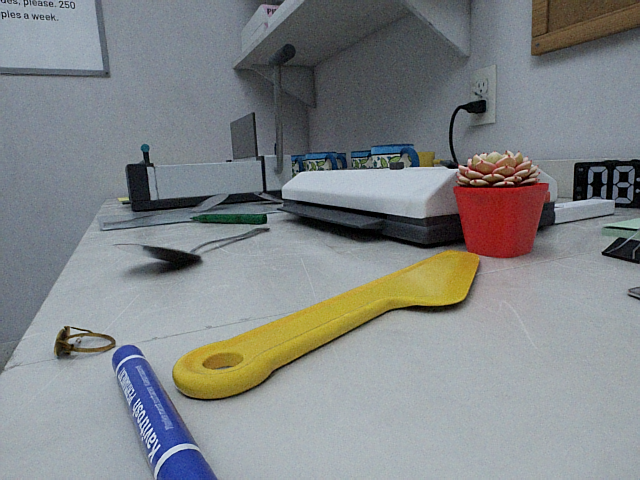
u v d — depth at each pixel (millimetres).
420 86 1093
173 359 188
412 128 1142
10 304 1416
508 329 201
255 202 997
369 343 193
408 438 126
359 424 134
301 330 195
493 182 329
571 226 463
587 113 716
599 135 702
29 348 208
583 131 726
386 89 1228
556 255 338
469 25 918
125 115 1481
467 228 354
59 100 1396
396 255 368
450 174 384
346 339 199
